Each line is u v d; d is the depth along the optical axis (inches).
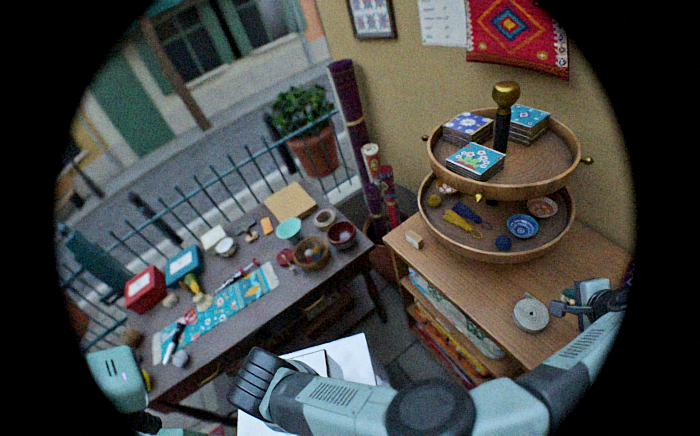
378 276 72.68
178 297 44.73
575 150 19.57
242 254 47.80
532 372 10.48
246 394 17.16
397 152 56.31
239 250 48.82
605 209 24.66
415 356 55.94
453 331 34.56
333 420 11.96
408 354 56.66
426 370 53.32
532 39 19.53
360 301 60.74
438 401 10.14
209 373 38.03
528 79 24.97
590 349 9.44
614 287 22.01
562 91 22.52
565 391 8.61
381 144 60.16
